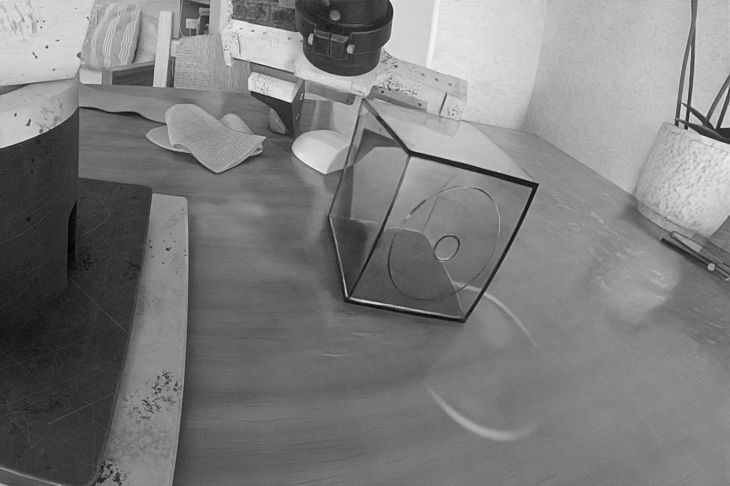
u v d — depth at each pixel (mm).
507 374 59
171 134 287
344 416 82
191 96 421
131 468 76
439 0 331
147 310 128
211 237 184
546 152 223
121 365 93
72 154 107
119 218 159
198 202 216
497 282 102
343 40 162
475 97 357
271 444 82
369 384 90
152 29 1837
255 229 187
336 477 64
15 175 88
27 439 74
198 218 201
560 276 78
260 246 173
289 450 79
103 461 78
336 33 165
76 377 90
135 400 95
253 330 126
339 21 164
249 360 114
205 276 159
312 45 195
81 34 90
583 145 178
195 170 254
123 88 455
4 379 90
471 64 342
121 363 93
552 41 230
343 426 79
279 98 252
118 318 109
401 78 165
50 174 97
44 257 105
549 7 223
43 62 90
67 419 79
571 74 196
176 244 162
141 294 136
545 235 111
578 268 72
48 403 83
